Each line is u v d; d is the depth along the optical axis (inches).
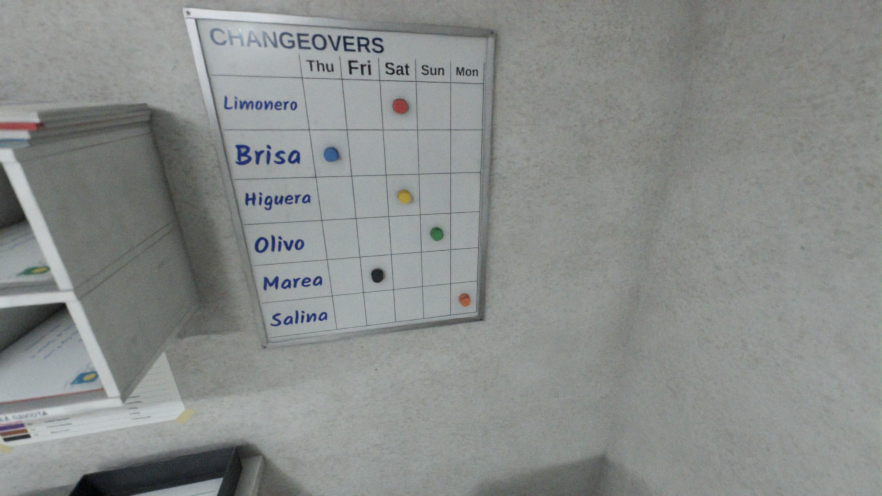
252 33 21.08
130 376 18.38
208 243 25.02
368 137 24.72
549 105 27.51
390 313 30.10
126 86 20.87
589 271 34.31
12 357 19.05
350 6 22.15
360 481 36.76
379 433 35.08
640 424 38.40
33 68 19.62
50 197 14.65
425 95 24.66
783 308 23.79
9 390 17.05
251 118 22.61
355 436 34.47
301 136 23.68
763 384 25.44
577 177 30.35
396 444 36.15
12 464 27.20
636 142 30.54
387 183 26.17
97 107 16.80
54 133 14.69
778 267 23.89
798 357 23.14
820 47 20.79
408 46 23.34
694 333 30.80
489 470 41.14
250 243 25.30
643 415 37.84
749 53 24.65
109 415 27.66
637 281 36.31
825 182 21.05
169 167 22.84
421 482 39.06
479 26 24.34
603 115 28.91
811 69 21.29
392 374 32.93
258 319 27.28
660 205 33.38
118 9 19.62
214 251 25.31
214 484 29.70
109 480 28.37
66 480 28.75
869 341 19.68
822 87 20.85
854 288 20.13
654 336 35.41
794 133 22.40
